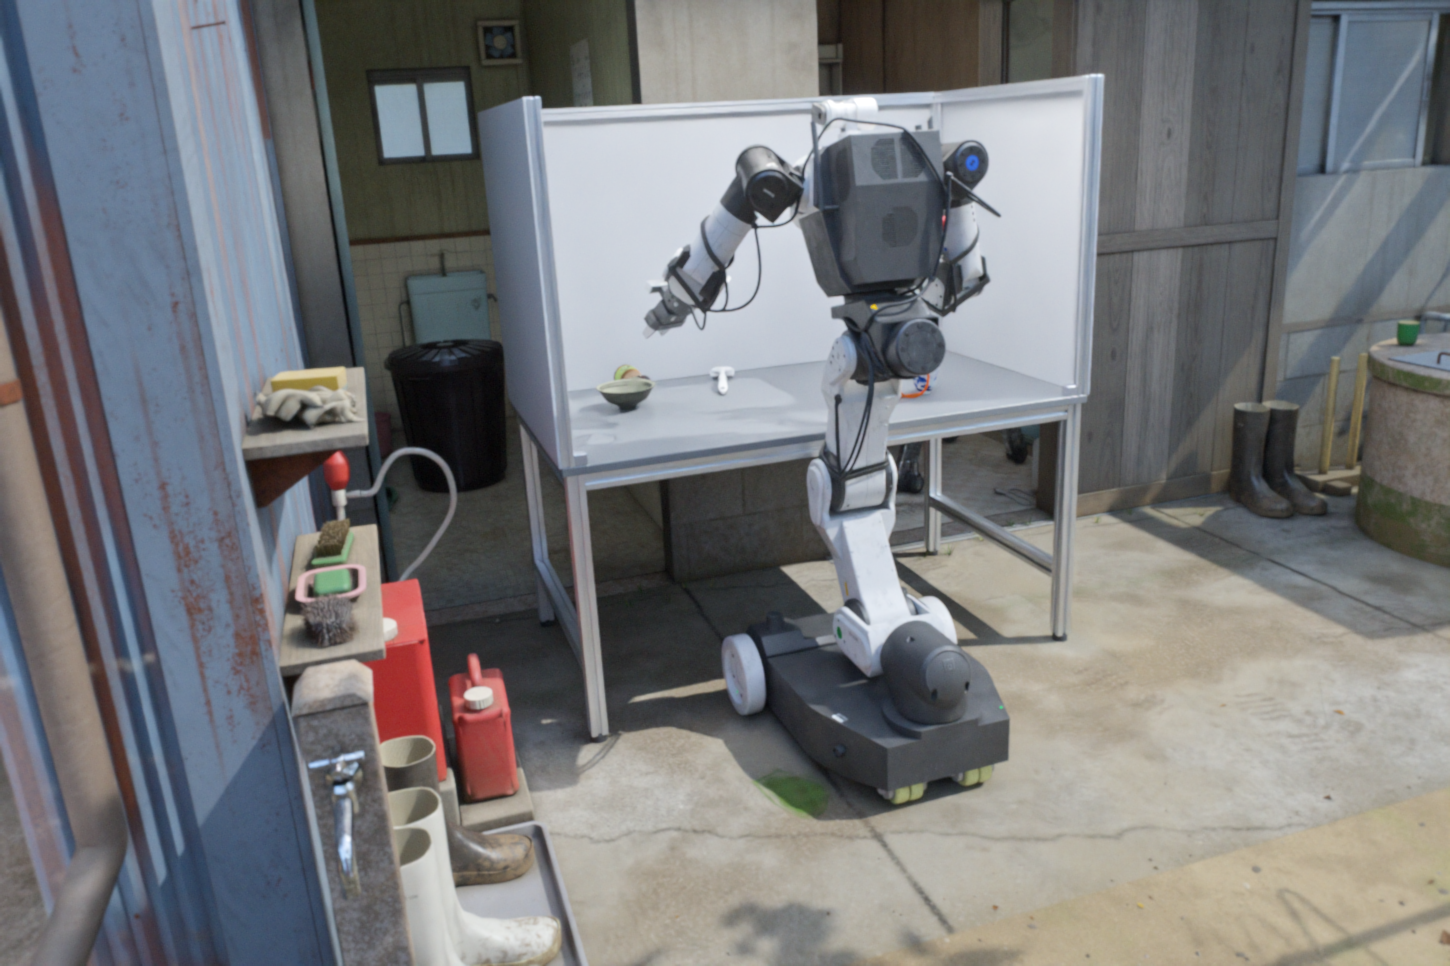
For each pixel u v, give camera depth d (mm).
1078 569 3521
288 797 1505
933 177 2179
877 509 2605
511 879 2161
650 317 2745
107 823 1377
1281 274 3962
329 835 1439
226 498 1376
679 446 2556
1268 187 3855
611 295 3157
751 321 3316
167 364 1313
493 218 2897
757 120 3159
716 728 2691
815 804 2362
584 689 2919
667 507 3542
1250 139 3778
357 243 5439
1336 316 4153
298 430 1489
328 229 2974
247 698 1451
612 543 3966
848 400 2419
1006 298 3123
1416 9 3920
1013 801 2336
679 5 3103
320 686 1411
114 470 1328
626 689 2907
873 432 2473
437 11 5280
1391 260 4165
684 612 3362
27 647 1295
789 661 2645
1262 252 3922
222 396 1342
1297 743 2488
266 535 1594
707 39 3153
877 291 2299
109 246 1261
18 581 1268
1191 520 3888
